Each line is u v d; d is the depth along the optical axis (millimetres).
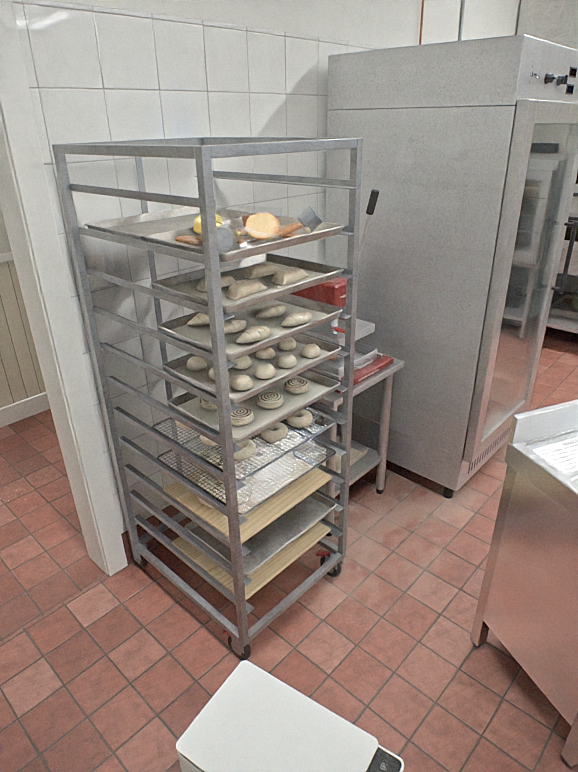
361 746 1110
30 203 1503
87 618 1965
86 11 1472
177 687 1717
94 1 1478
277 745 1115
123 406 1975
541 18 3202
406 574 2140
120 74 1597
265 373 1479
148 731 1588
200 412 1583
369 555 2237
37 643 1868
